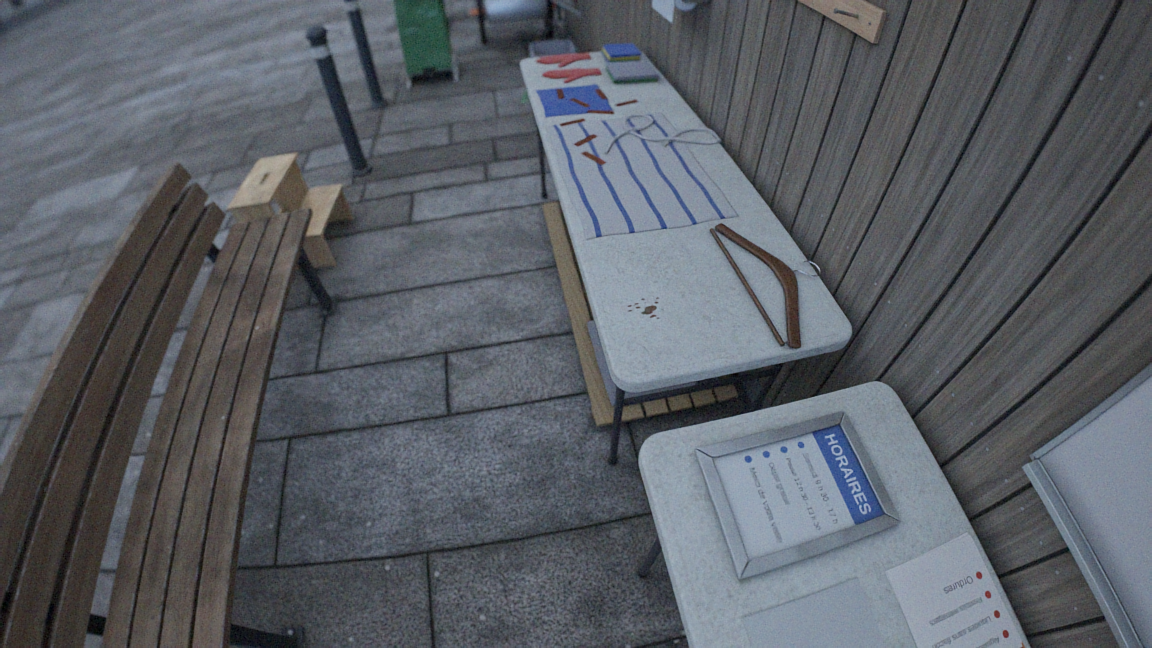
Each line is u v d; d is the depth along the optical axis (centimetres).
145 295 132.9
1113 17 39.3
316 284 199.6
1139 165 41.1
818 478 82.6
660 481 84.7
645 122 170.0
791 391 145.7
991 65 60.1
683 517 80.1
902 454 84.9
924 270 85.0
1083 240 51.2
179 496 109.4
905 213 87.6
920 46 73.3
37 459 83.4
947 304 80.1
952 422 81.4
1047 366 59.6
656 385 101.0
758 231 129.2
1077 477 53.4
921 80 75.5
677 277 118.1
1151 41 35.4
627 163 151.8
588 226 131.3
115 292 121.0
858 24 85.9
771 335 105.6
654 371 100.4
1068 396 56.0
